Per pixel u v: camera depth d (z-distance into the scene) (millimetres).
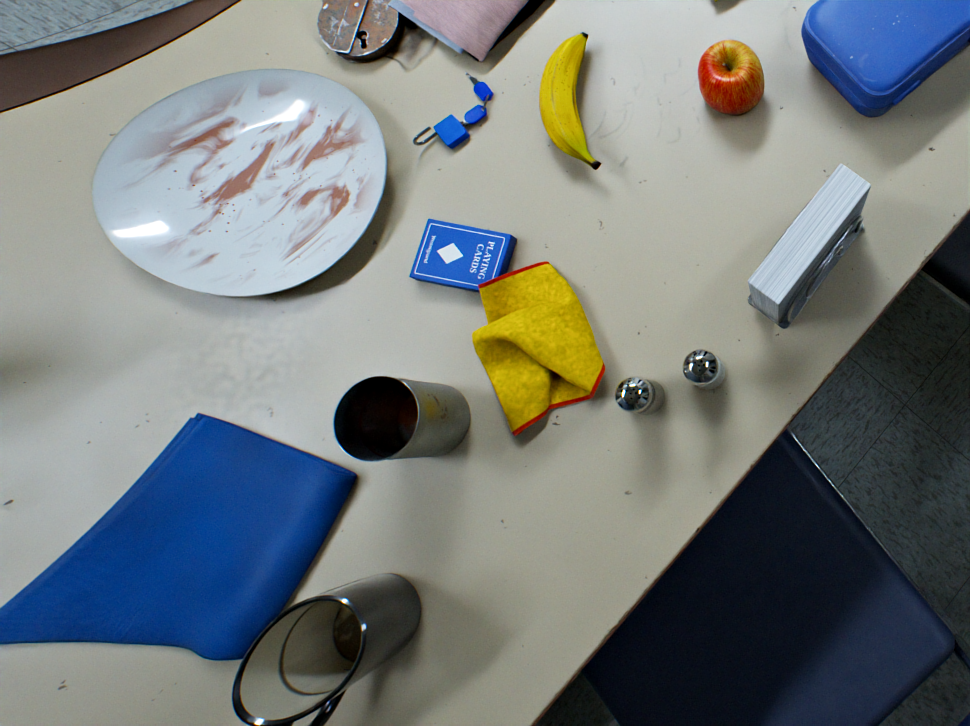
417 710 674
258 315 756
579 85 826
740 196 800
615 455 731
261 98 799
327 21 818
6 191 781
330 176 788
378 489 718
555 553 708
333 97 797
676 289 773
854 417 1474
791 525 974
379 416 695
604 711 1336
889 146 818
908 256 788
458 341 754
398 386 695
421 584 698
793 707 922
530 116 816
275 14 838
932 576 1406
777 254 653
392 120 811
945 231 796
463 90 821
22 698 685
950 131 824
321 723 642
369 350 750
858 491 1440
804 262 652
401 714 673
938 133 823
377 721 672
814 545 969
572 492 722
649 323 764
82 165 789
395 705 675
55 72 1098
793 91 831
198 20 1127
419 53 831
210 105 793
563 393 742
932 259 1069
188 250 757
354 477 711
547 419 738
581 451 731
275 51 827
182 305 757
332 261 750
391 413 717
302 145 796
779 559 964
